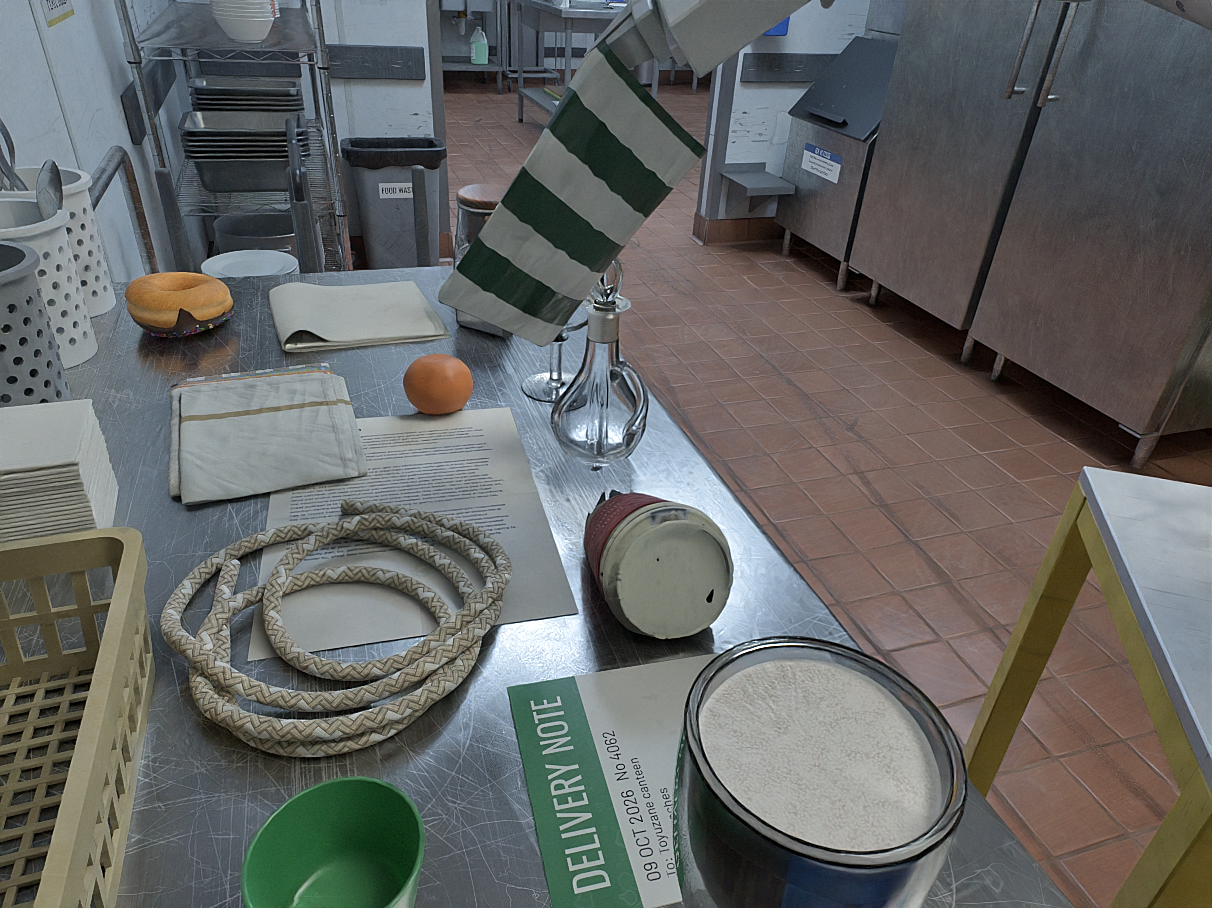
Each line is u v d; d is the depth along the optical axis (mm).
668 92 8488
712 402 2772
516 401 818
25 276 680
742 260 4059
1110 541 744
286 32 2468
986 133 2765
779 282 3816
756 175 4030
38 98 1449
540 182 492
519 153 5795
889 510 2282
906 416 2757
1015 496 2374
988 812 451
